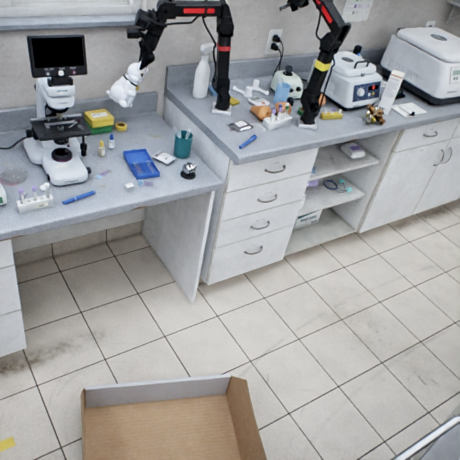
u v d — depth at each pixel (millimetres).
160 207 2612
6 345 2019
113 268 2679
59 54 1645
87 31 2031
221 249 2404
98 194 1874
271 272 2852
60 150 1909
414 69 2739
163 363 2280
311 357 2440
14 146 2023
